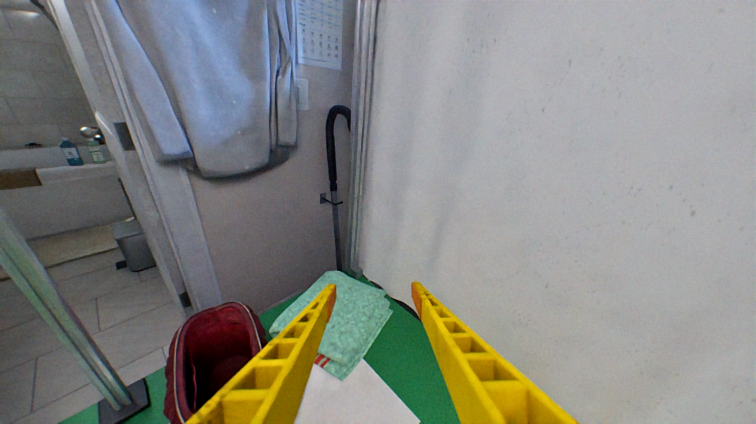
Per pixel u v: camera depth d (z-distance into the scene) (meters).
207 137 0.786
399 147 0.556
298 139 1.092
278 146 0.995
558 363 0.447
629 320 0.354
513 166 0.403
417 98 0.486
